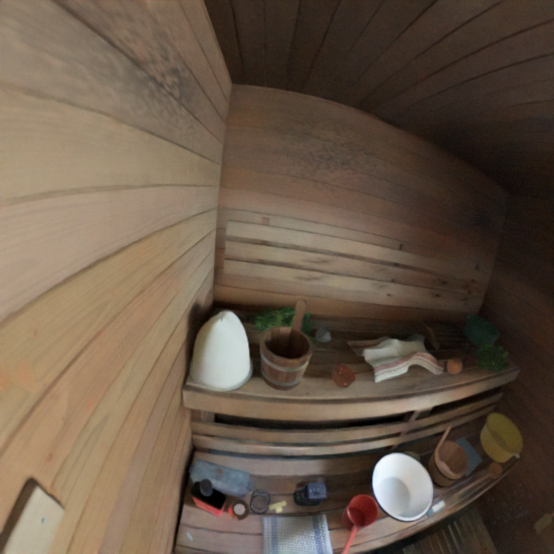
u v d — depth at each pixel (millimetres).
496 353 900
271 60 654
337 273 1209
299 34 480
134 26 184
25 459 88
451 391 778
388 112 862
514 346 958
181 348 699
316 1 332
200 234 824
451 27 245
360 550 476
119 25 156
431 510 557
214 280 1190
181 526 509
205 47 466
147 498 357
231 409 702
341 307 1276
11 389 96
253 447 830
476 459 723
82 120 168
